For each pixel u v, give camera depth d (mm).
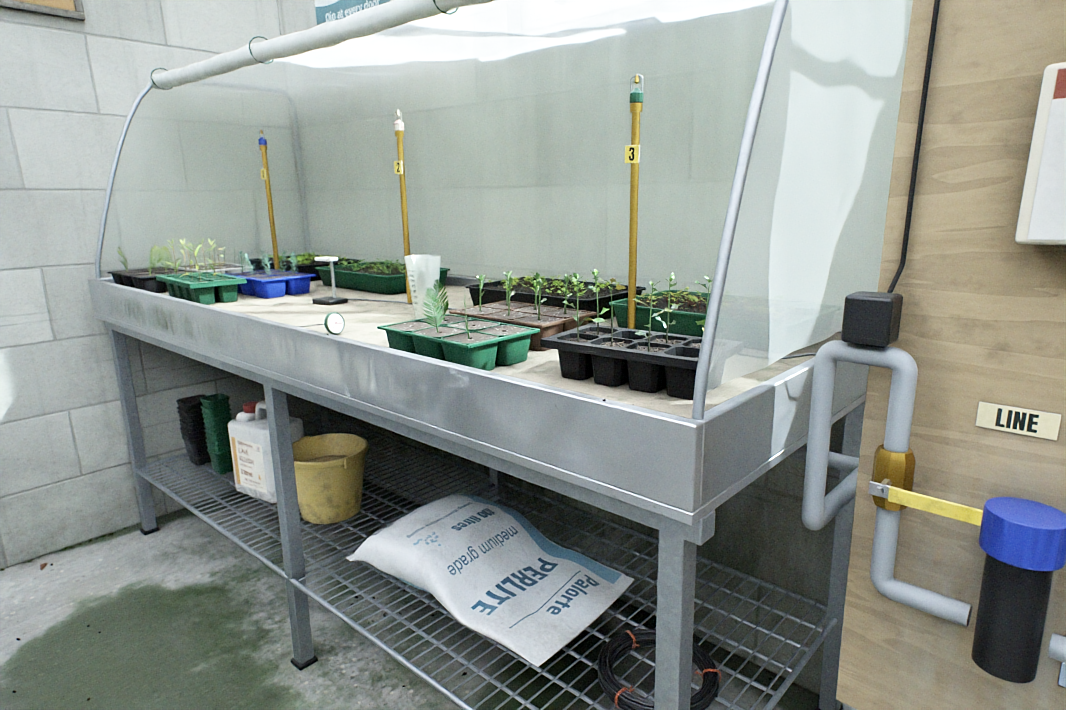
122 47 2124
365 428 2564
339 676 1601
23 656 1706
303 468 1763
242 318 1433
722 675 1584
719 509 1605
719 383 967
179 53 2242
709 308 740
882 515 791
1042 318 702
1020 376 724
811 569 1478
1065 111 618
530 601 1434
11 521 2100
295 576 1575
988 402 748
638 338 1050
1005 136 694
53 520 2180
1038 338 707
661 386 948
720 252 737
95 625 1817
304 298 1839
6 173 1964
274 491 1939
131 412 2195
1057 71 617
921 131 735
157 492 2398
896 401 756
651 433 771
